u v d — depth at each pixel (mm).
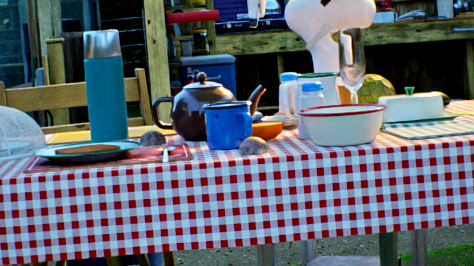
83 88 3062
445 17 7836
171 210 1773
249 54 7591
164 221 1774
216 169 1779
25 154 2043
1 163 1982
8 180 1755
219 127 1928
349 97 2384
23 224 1750
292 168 1788
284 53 8278
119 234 1769
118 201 1767
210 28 6172
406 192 1802
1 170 1875
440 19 7675
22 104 3000
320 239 4538
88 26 7489
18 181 1755
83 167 1810
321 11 2859
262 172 1784
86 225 1764
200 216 1777
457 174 1808
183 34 8197
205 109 1945
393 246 2722
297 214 1787
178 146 2006
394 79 8368
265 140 2027
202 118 2075
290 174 1788
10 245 1750
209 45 6182
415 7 8322
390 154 1801
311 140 1985
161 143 2108
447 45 8375
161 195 1772
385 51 8341
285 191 1786
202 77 2129
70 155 1820
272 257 2872
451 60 8391
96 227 1766
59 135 2405
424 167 1805
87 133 2403
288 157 1789
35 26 5728
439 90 8408
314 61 2907
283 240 1781
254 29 8239
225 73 5697
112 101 2117
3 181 1753
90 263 3445
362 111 1822
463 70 7903
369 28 7640
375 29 7644
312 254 3189
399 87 8379
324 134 1849
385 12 7672
